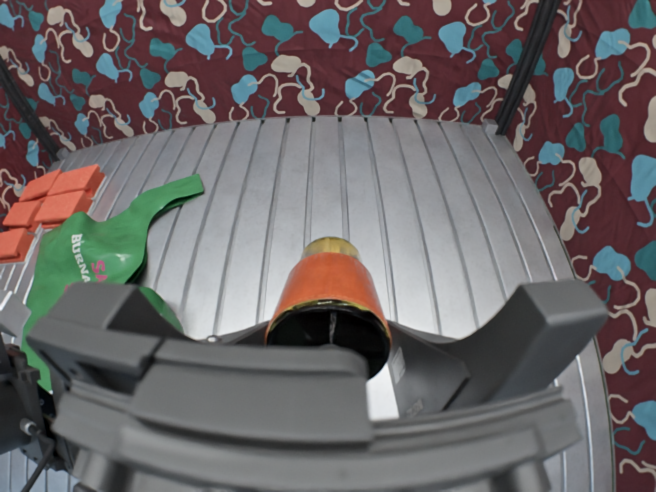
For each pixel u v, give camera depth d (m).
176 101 0.524
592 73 0.267
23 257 0.384
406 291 0.367
